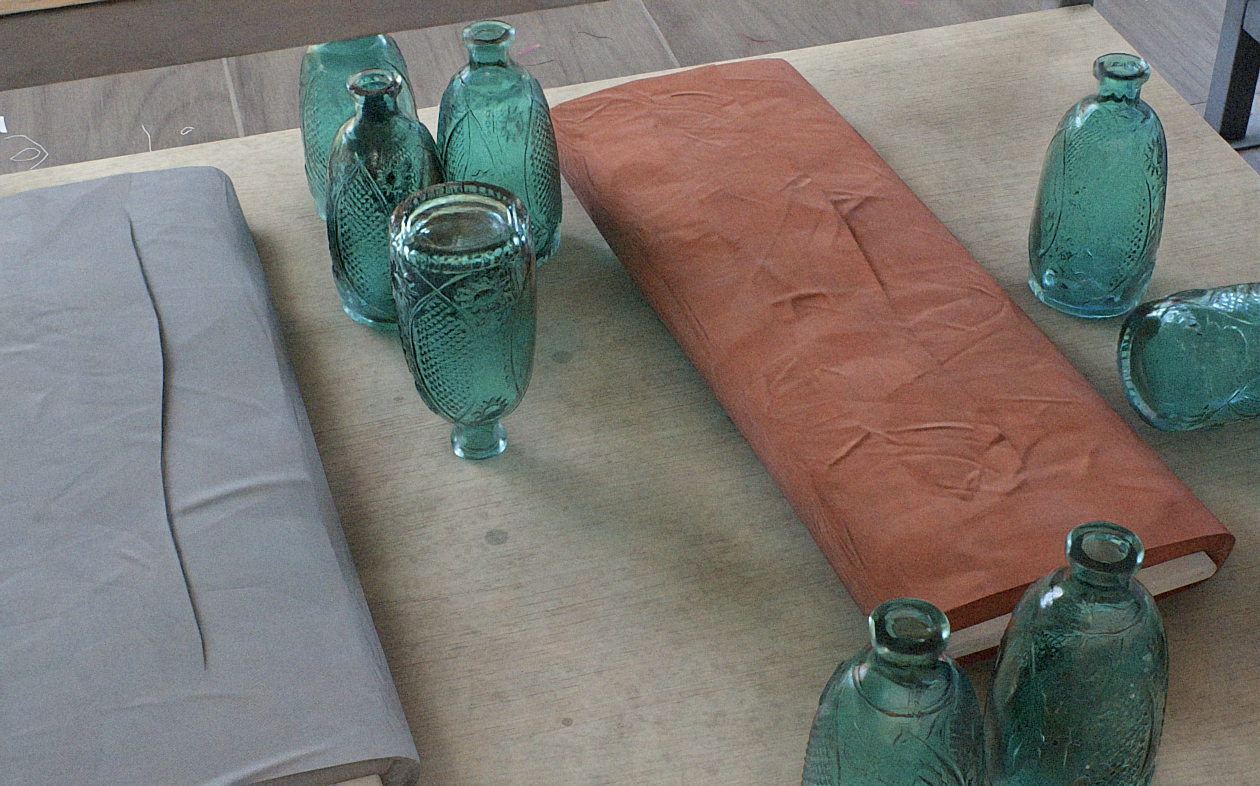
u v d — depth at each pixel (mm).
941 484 1041
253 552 1014
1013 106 1447
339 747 914
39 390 1124
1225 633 1022
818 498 1051
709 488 1121
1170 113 1434
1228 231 1313
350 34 481
